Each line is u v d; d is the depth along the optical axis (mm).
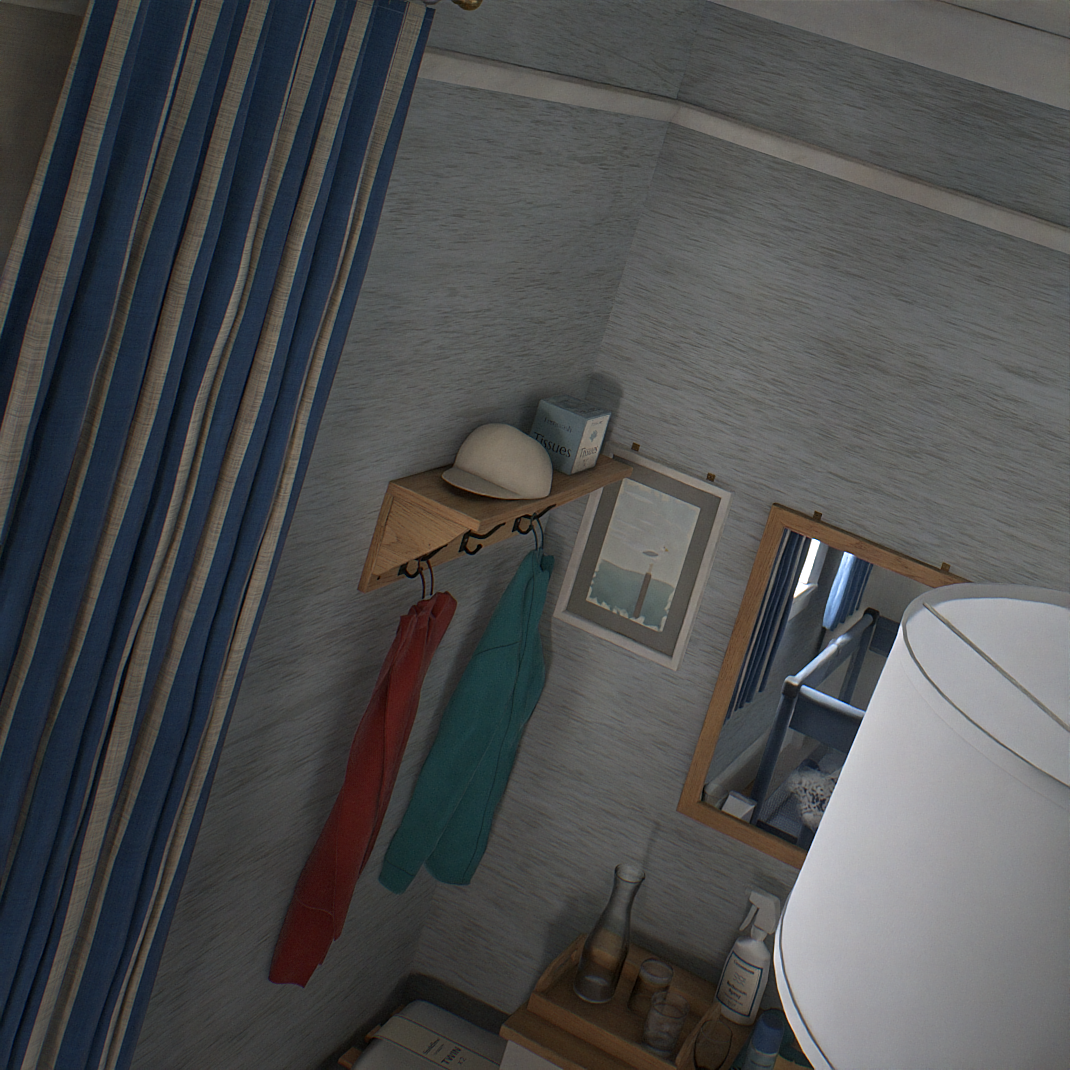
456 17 2392
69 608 1721
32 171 1626
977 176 3084
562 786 3305
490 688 3068
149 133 1623
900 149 3132
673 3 3117
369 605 2713
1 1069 1877
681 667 3234
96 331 1632
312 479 2416
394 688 2696
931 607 959
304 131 1867
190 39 1673
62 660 1741
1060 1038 719
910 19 3090
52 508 1650
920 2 3018
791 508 3175
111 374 1693
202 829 2433
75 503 1704
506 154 2671
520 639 3085
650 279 3282
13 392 1567
